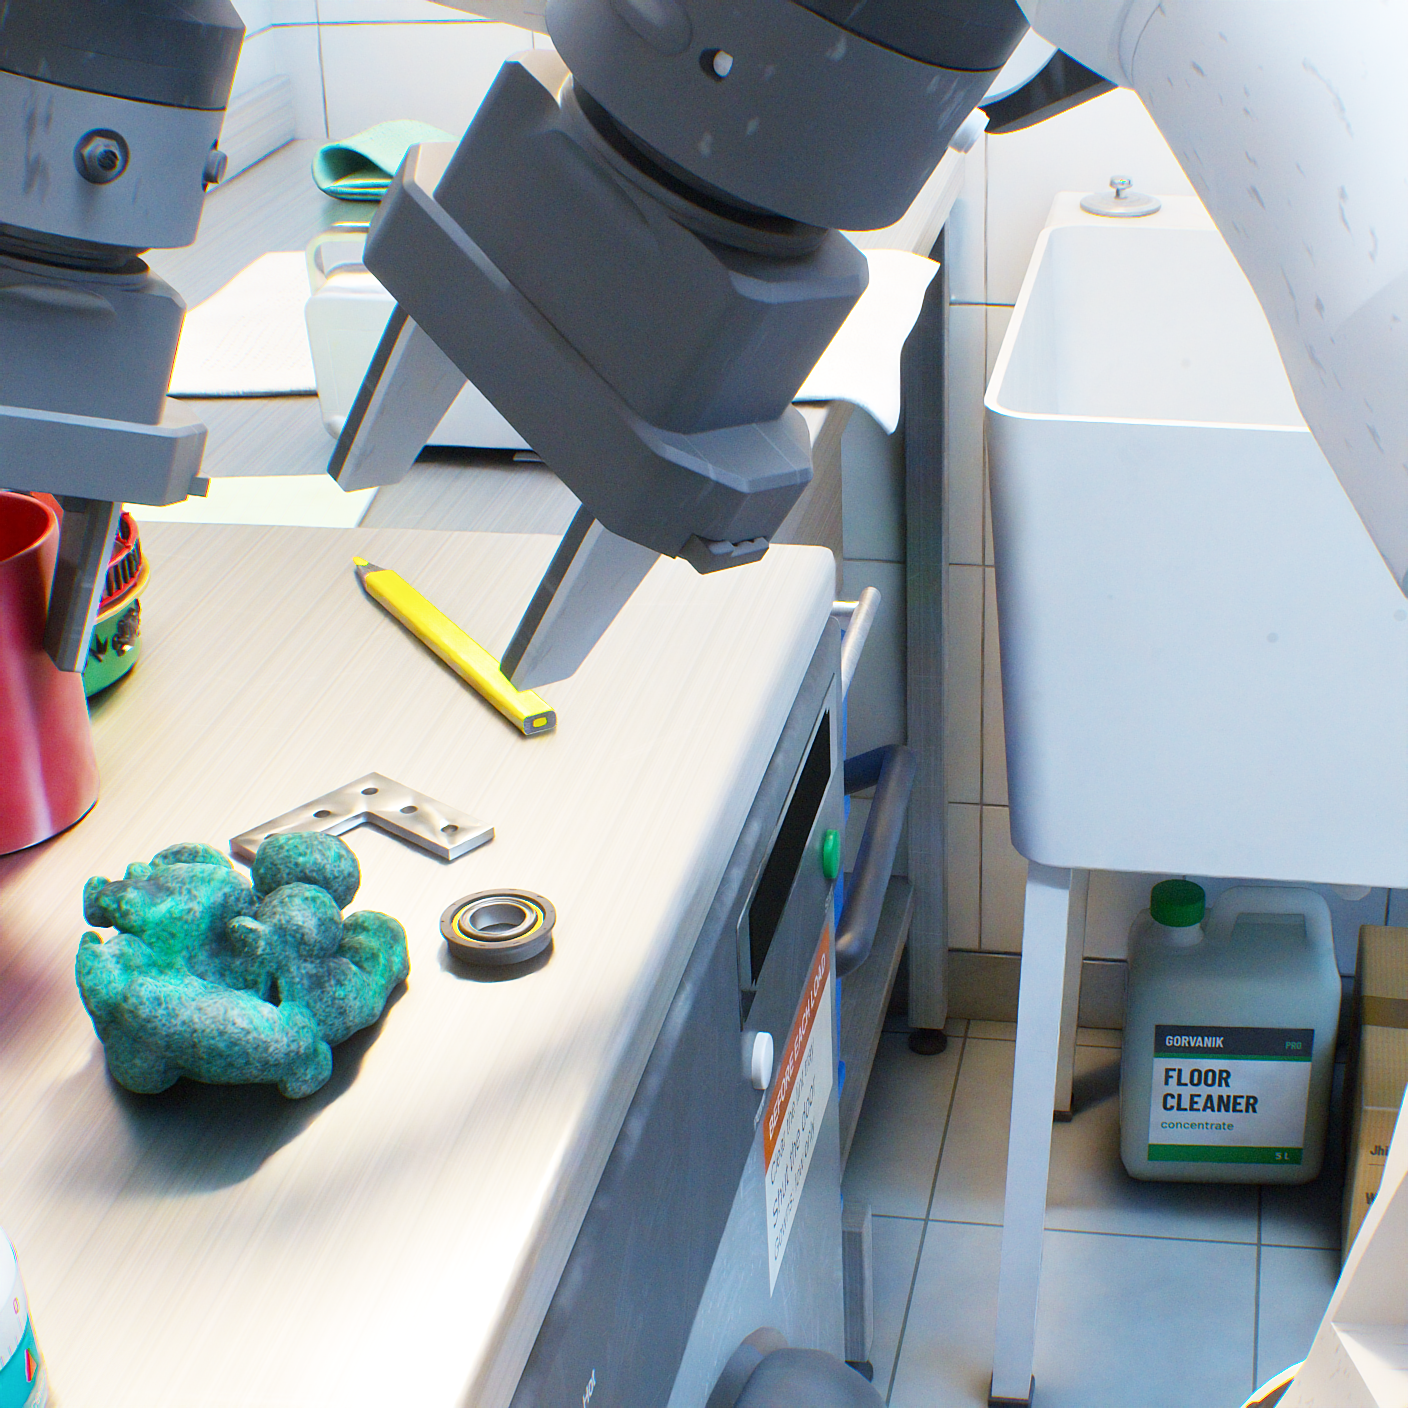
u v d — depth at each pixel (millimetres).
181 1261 578
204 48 652
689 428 507
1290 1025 2125
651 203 485
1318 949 2138
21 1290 518
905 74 459
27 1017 675
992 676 2296
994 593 2256
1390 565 390
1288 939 2152
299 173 2004
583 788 796
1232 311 1966
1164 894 2144
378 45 2096
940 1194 2222
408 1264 578
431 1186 606
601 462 509
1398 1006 2128
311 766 812
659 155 484
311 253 1325
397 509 1297
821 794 959
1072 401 2012
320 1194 603
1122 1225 2177
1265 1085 2155
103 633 857
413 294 528
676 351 494
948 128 482
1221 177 393
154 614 928
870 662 2308
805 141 464
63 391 684
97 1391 536
